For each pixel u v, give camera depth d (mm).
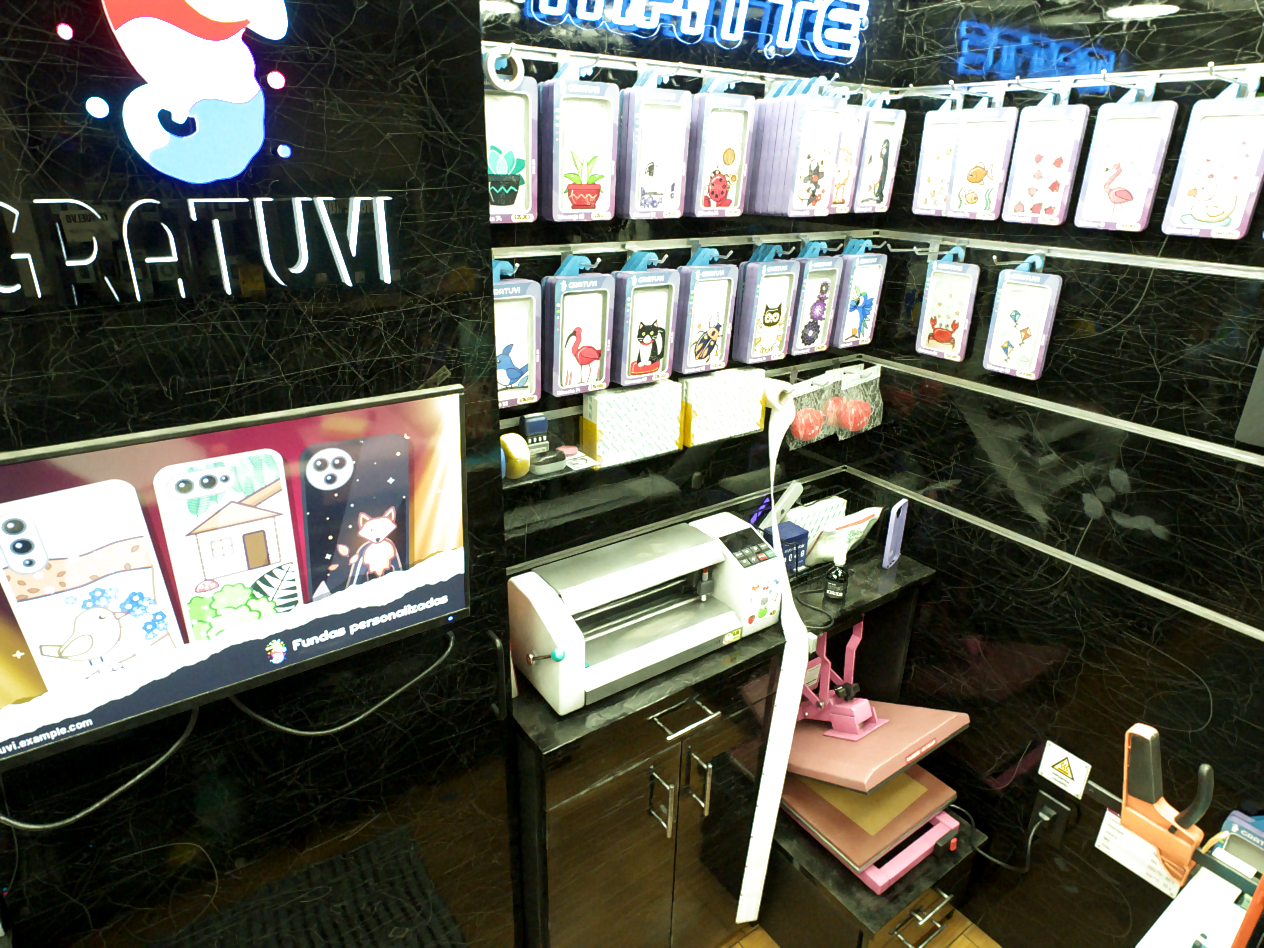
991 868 1818
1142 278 1312
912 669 1892
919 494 1773
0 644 727
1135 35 1250
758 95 1408
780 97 1336
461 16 867
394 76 846
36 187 700
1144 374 1340
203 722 952
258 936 1101
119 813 927
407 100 862
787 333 1571
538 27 1132
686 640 1405
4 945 892
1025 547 1585
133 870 960
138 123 711
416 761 1168
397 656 1088
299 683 1012
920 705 1894
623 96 1217
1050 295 1419
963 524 1693
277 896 1098
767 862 1722
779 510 1783
